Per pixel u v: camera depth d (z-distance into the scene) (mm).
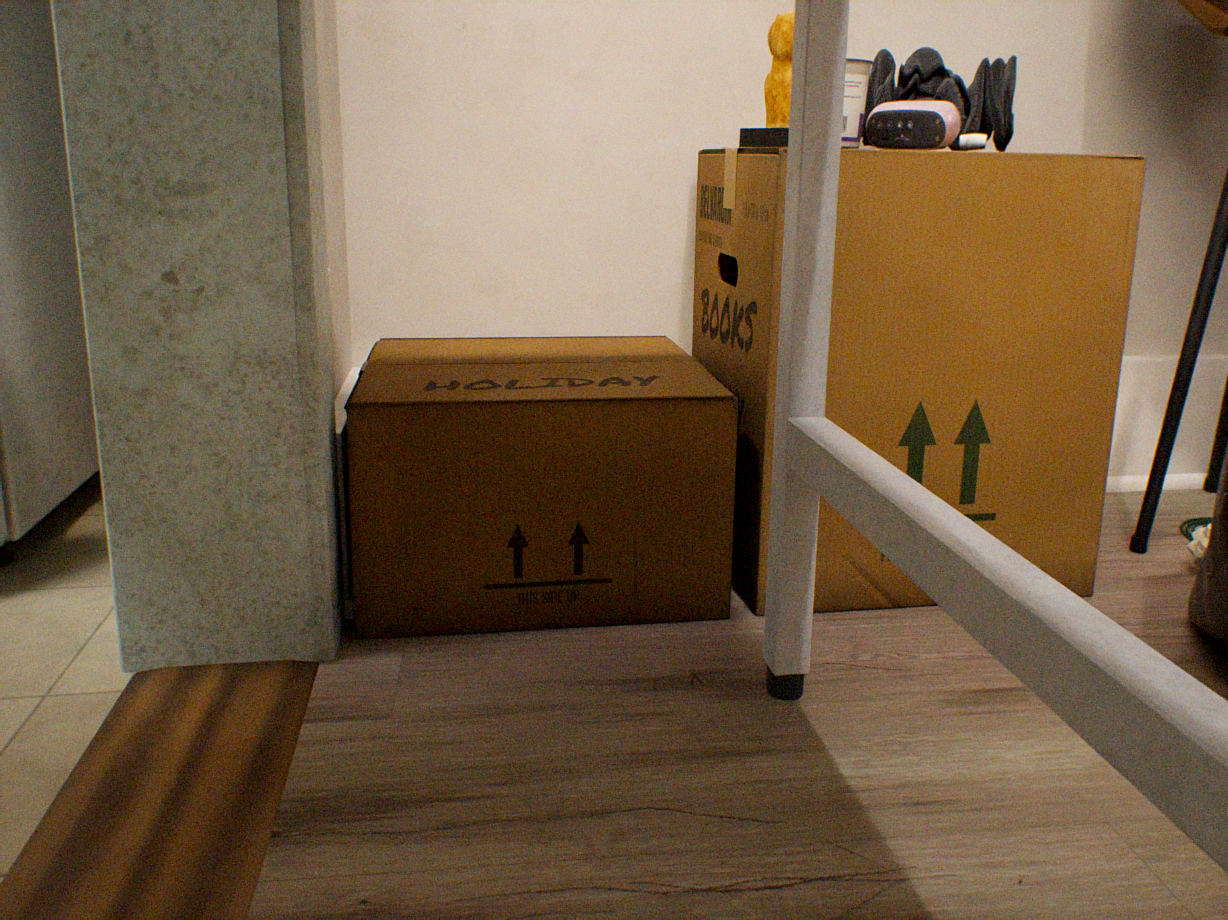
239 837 669
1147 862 668
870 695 871
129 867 637
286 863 651
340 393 1110
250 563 877
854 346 969
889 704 857
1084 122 1333
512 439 931
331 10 1117
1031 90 1312
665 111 1241
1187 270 1406
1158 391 1415
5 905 605
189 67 783
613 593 982
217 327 829
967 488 1023
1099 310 1005
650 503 967
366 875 642
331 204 1083
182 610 876
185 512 858
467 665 909
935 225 957
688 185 1265
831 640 970
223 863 643
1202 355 1435
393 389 954
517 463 936
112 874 630
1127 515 1335
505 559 955
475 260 1243
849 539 1014
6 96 1059
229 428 848
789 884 641
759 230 979
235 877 633
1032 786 748
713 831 691
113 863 640
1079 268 991
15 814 694
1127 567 1161
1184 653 957
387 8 1163
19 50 1092
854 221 942
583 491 953
